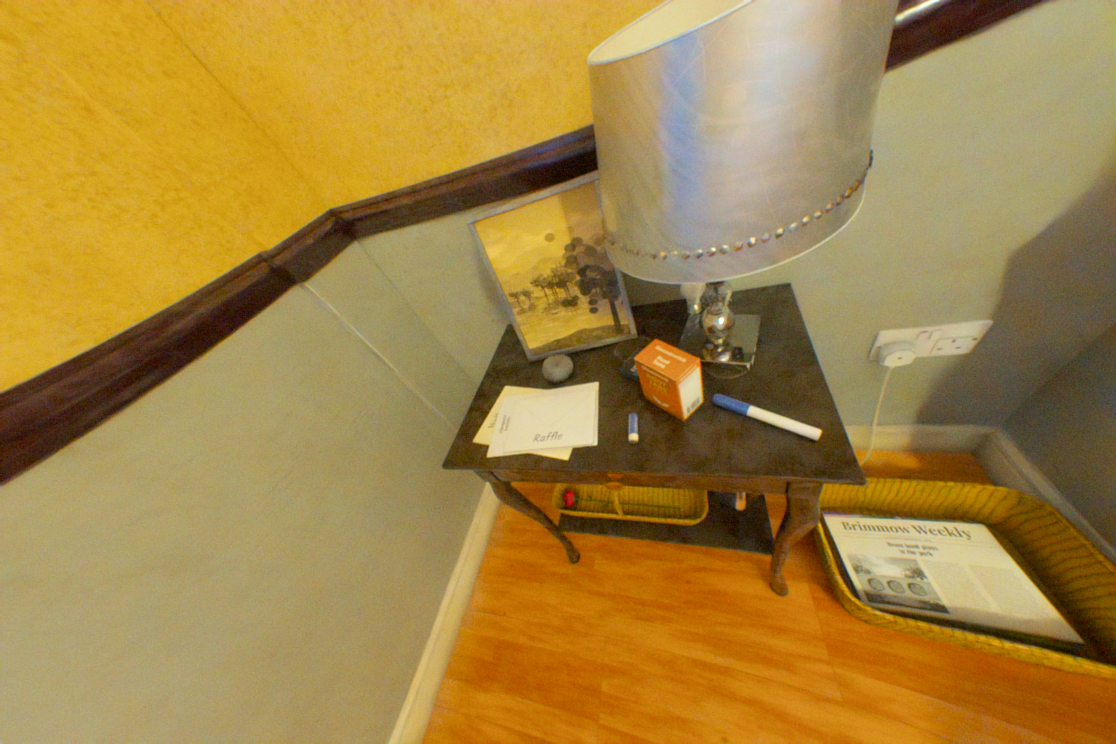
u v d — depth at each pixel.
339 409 0.785
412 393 0.973
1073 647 0.747
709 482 0.541
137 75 0.576
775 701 0.793
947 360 0.798
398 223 0.765
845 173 0.334
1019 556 0.841
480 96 0.578
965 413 0.903
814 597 0.875
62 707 0.507
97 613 0.519
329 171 0.723
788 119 0.291
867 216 0.611
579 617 0.989
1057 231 0.603
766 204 0.325
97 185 0.542
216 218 0.636
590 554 1.086
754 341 0.578
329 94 0.624
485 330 0.983
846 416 0.983
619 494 0.962
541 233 0.602
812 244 0.357
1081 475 0.772
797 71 0.275
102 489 0.519
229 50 0.617
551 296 0.666
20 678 0.485
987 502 0.846
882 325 0.757
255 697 0.654
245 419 0.641
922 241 0.629
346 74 0.598
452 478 1.097
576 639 0.960
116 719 0.538
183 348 0.575
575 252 0.615
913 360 0.811
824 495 0.945
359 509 0.814
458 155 0.648
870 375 0.861
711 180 0.318
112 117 0.553
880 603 0.816
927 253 0.642
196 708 0.596
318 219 0.750
